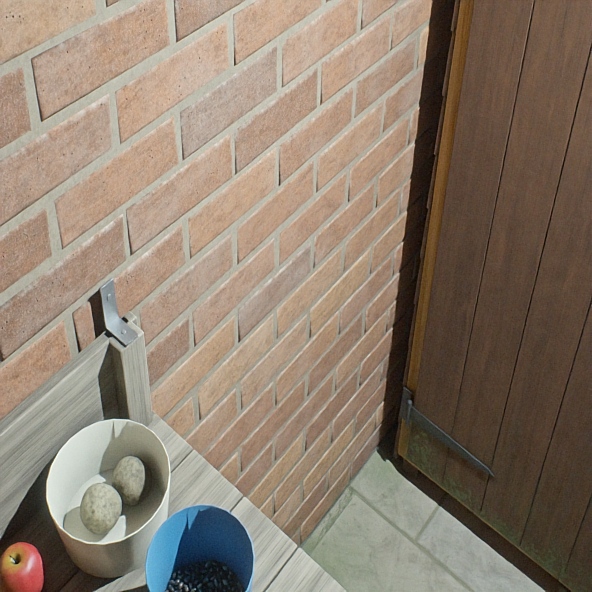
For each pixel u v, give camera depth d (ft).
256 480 5.708
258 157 4.304
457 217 5.682
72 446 3.648
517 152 5.135
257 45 3.938
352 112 4.951
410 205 6.195
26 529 3.621
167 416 4.489
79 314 3.590
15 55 2.847
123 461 3.669
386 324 6.679
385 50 4.987
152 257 3.864
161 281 3.989
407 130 5.650
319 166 4.845
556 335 5.508
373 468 7.433
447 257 5.898
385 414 7.434
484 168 5.356
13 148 2.991
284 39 4.114
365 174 5.366
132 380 3.771
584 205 4.960
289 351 5.407
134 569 3.503
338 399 6.395
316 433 6.275
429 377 6.556
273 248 4.761
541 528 6.381
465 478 6.761
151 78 3.437
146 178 3.638
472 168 5.423
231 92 3.910
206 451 4.986
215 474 3.837
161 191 3.746
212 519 3.359
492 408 6.212
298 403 5.820
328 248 5.325
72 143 3.200
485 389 6.181
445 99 5.408
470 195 5.526
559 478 6.031
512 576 6.773
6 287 3.200
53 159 3.150
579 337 5.386
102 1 3.082
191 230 4.047
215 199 4.119
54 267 3.369
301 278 5.170
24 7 2.807
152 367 4.194
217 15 3.625
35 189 3.131
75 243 3.428
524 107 4.971
